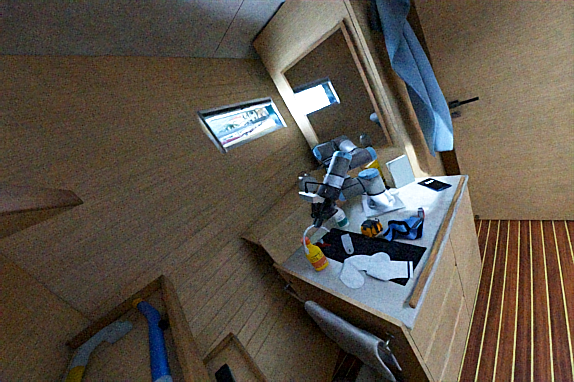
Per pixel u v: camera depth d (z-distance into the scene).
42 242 0.517
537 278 0.960
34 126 0.565
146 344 0.345
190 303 0.733
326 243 0.858
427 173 1.183
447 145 0.947
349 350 0.673
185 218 0.815
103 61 0.739
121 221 0.661
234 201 1.009
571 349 0.701
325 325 0.639
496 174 1.224
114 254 0.620
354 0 0.774
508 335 0.818
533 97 0.933
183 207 0.821
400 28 0.766
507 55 0.898
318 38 0.915
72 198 0.397
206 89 1.065
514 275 1.020
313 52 0.962
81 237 0.576
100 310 0.558
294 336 0.957
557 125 0.943
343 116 1.091
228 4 0.781
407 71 0.828
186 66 1.010
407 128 1.024
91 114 0.675
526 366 0.714
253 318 0.867
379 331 0.534
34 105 0.576
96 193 0.631
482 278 1.081
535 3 0.764
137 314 0.451
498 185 1.254
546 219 1.209
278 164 1.330
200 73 1.063
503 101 1.005
